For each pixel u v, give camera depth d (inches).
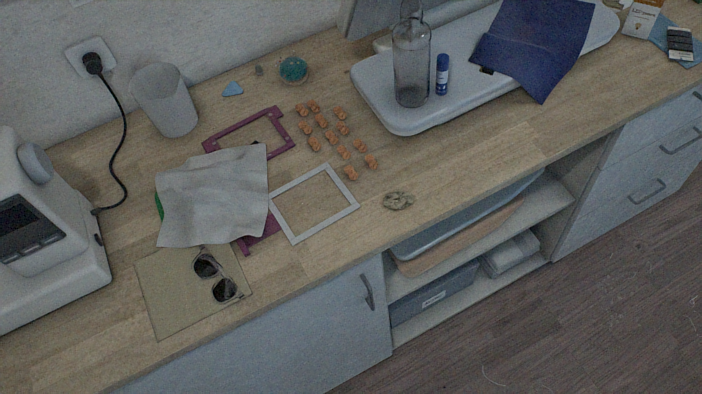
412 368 68.50
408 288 53.91
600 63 47.41
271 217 41.26
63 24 40.33
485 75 43.79
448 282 64.23
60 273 36.61
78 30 41.26
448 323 71.37
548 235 67.33
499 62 44.39
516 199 57.84
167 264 39.91
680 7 50.63
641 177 60.85
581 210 58.90
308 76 49.77
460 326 70.99
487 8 48.46
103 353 36.46
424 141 44.24
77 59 42.61
